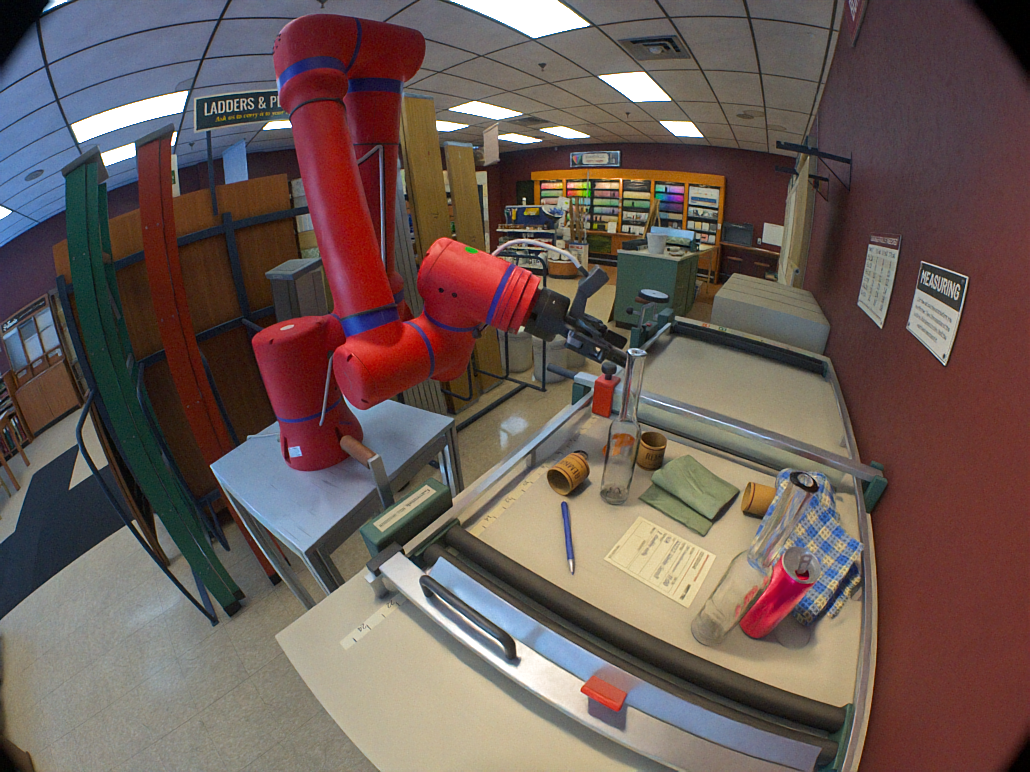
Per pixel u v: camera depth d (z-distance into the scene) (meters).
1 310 1.387
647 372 1.001
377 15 1.495
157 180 0.629
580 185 7.786
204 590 1.211
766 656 0.319
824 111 1.306
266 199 1.324
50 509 1.325
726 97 2.905
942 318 0.316
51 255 2.022
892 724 0.145
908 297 0.465
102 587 1.019
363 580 0.456
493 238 9.776
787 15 0.965
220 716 0.746
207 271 1.222
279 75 0.323
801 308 1.420
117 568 1.160
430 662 0.359
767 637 0.341
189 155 3.056
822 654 0.294
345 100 0.452
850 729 0.174
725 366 1.035
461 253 0.489
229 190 1.160
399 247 1.869
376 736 0.273
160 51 0.791
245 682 0.902
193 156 3.173
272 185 1.317
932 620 0.183
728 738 0.209
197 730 0.657
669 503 0.565
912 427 0.397
